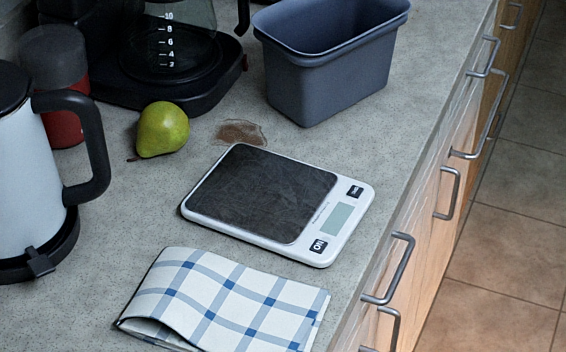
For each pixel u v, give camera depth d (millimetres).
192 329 1002
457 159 1826
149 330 1007
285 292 1062
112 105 1331
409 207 1391
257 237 1115
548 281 2325
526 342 2174
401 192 1206
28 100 994
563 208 2533
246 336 1010
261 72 1399
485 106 2193
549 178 2628
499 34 2082
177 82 1297
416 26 1508
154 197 1186
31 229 1049
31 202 1034
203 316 1020
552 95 2935
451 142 1655
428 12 1543
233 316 1030
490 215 2507
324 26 1345
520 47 2757
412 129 1303
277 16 1279
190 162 1239
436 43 1472
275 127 1299
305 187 1180
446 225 1962
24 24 1377
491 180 2616
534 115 2852
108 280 1077
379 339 1484
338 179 1197
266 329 1018
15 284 1067
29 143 1005
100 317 1034
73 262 1097
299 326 1023
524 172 2645
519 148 2727
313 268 1100
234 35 1475
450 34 1493
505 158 2691
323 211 1152
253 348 997
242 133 1287
